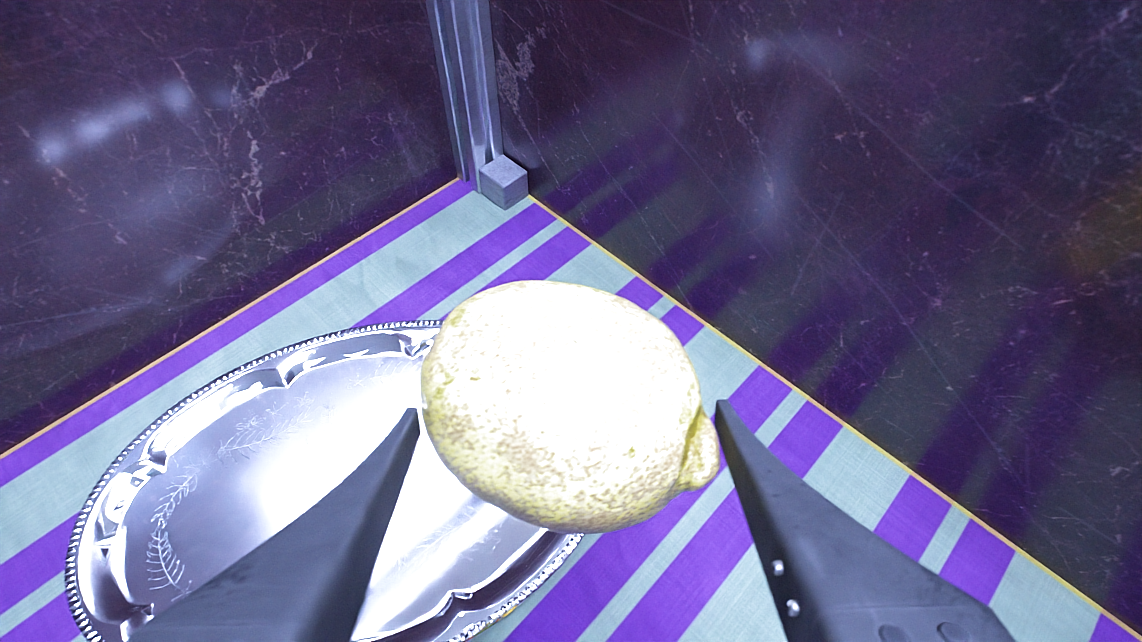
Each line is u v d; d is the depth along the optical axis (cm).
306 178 54.4
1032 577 45.3
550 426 15.3
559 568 44.7
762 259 47.8
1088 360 34.3
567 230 64.7
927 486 49.2
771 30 36.0
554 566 43.9
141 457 47.8
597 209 59.9
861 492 48.8
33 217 40.6
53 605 42.4
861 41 32.8
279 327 56.4
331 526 13.0
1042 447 39.8
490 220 65.2
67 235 42.8
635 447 15.5
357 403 52.1
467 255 62.2
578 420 15.3
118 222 44.8
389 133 58.3
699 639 42.3
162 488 47.3
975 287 36.5
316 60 48.7
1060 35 26.7
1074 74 27.1
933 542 46.6
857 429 51.8
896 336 42.9
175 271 50.4
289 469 48.5
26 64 35.8
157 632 10.5
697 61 41.1
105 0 36.7
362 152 57.3
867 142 35.9
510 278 60.6
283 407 51.7
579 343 15.9
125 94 40.3
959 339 39.4
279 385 52.8
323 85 50.4
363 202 61.0
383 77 54.2
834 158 38.1
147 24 39.0
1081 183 29.4
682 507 47.6
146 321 51.1
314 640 10.8
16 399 46.9
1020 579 45.2
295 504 46.9
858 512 47.8
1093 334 33.2
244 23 43.2
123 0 37.3
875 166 36.5
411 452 17.3
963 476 46.3
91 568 43.2
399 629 42.1
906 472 49.8
